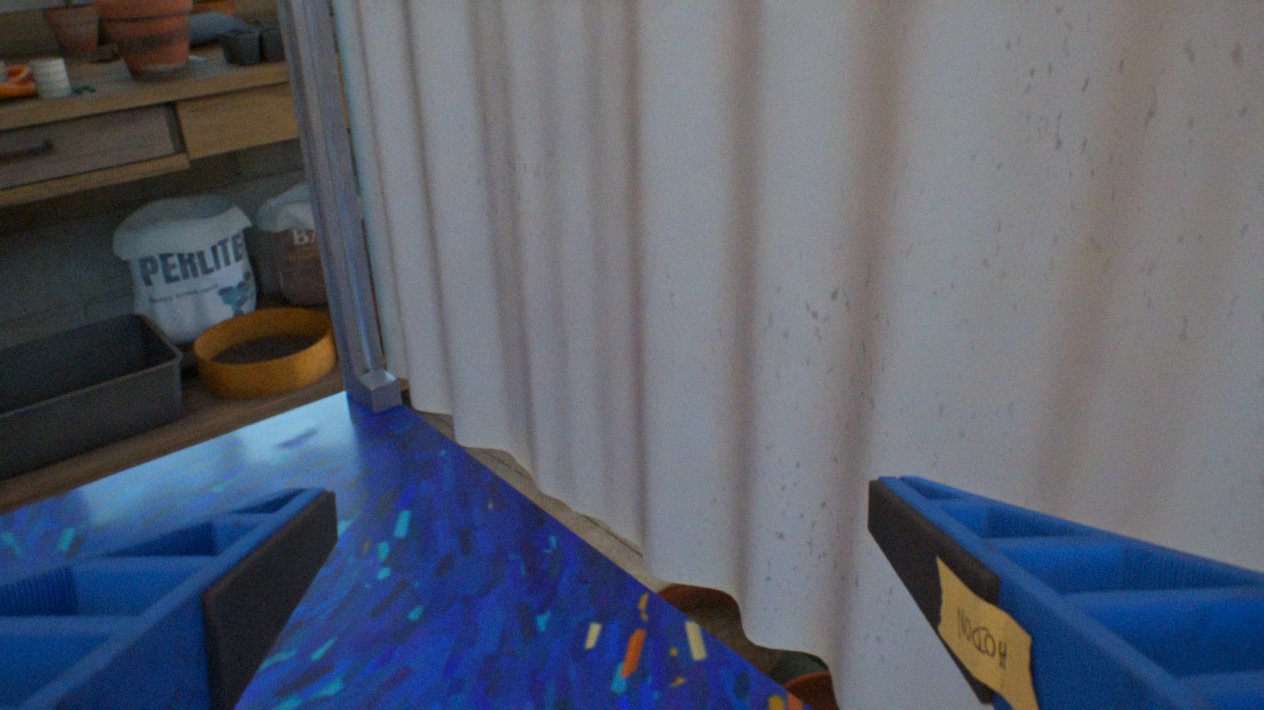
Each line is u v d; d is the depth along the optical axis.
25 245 2.084
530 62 0.596
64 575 0.073
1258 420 0.329
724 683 0.568
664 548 0.640
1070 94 0.354
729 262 0.535
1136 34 0.327
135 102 1.568
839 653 0.541
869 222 0.441
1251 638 0.063
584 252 0.624
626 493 0.675
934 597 0.081
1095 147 0.353
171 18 1.591
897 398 0.447
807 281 0.485
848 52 0.428
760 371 0.519
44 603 0.072
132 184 2.187
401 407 0.874
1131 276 0.348
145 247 2.042
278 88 1.745
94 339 1.986
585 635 0.608
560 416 0.700
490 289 0.739
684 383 0.582
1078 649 0.058
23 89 1.511
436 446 0.813
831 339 0.492
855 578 0.505
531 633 0.611
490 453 2.189
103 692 0.054
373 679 0.579
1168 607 0.063
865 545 0.490
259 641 0.077
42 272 2.123
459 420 0.803
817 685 0.997
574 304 0.645
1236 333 0.322
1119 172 0.344
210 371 1.944
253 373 1.926
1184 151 0.320
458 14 0.653
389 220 0.797
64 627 0.061
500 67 0.623
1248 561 0.349
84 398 1.734
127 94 1.556
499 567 0.669
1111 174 0.348
